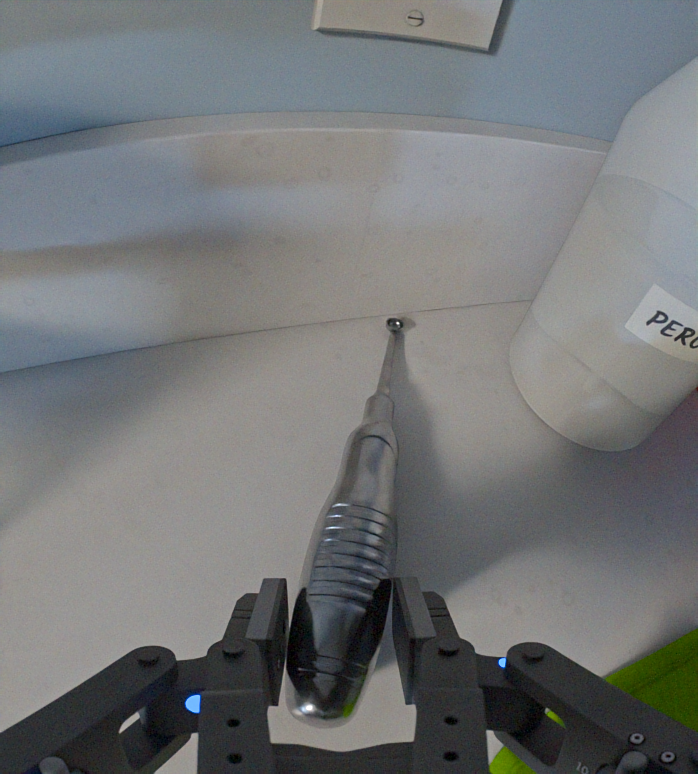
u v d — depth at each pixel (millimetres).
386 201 191
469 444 208
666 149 124
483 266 241
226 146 151
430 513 185
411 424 210
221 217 174
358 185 181
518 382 225
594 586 173
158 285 189
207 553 163
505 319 262
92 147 134
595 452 215
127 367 206
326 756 70
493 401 225
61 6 104
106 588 148
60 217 149
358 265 215
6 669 122
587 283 172
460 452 205
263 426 198
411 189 190
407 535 179
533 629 161
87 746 66
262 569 163
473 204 205
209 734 67
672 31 162
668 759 54
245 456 189
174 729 90
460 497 191
